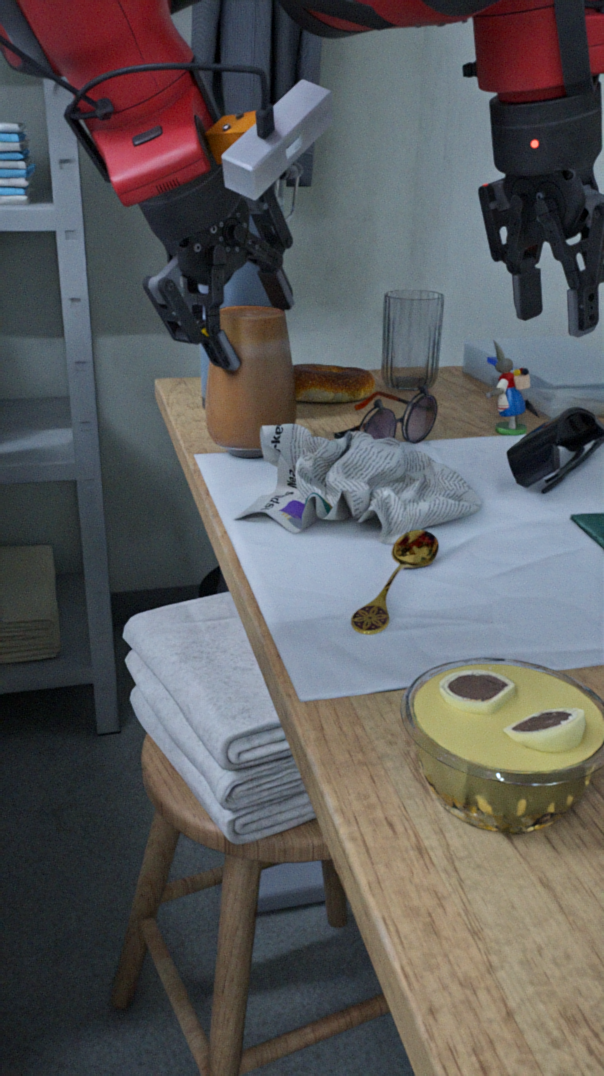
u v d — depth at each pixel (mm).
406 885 375
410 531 663
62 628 1787
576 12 583
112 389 1882
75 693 1839
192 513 2028
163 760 929
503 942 350
